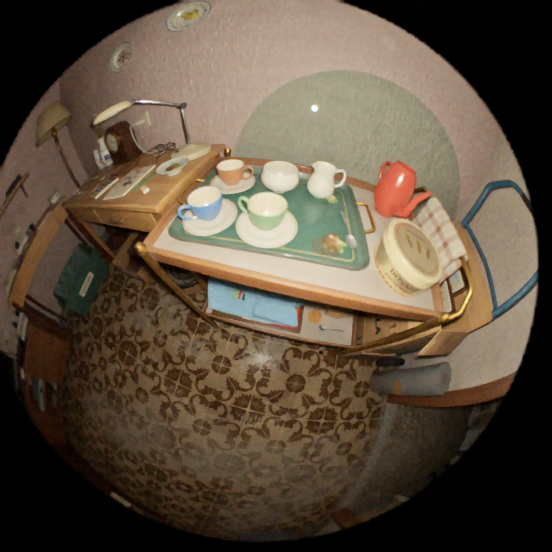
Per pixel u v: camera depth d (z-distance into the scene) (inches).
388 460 12.77
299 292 9.96
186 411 24.76
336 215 13.86
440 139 9.50
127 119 17.88
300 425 23.78
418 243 9.11
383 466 11.87
